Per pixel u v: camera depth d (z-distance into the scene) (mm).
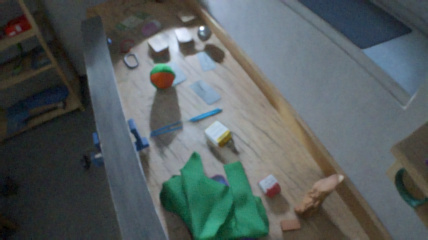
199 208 717
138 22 1361
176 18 1368
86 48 1025
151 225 588
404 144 339
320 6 622
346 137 663
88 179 1802
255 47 966
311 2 635
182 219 721
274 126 910
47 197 1716
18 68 1742
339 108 651
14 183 1698
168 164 839
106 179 1803
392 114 489
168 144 885
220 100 993
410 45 529
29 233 1548
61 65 2195
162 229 582
